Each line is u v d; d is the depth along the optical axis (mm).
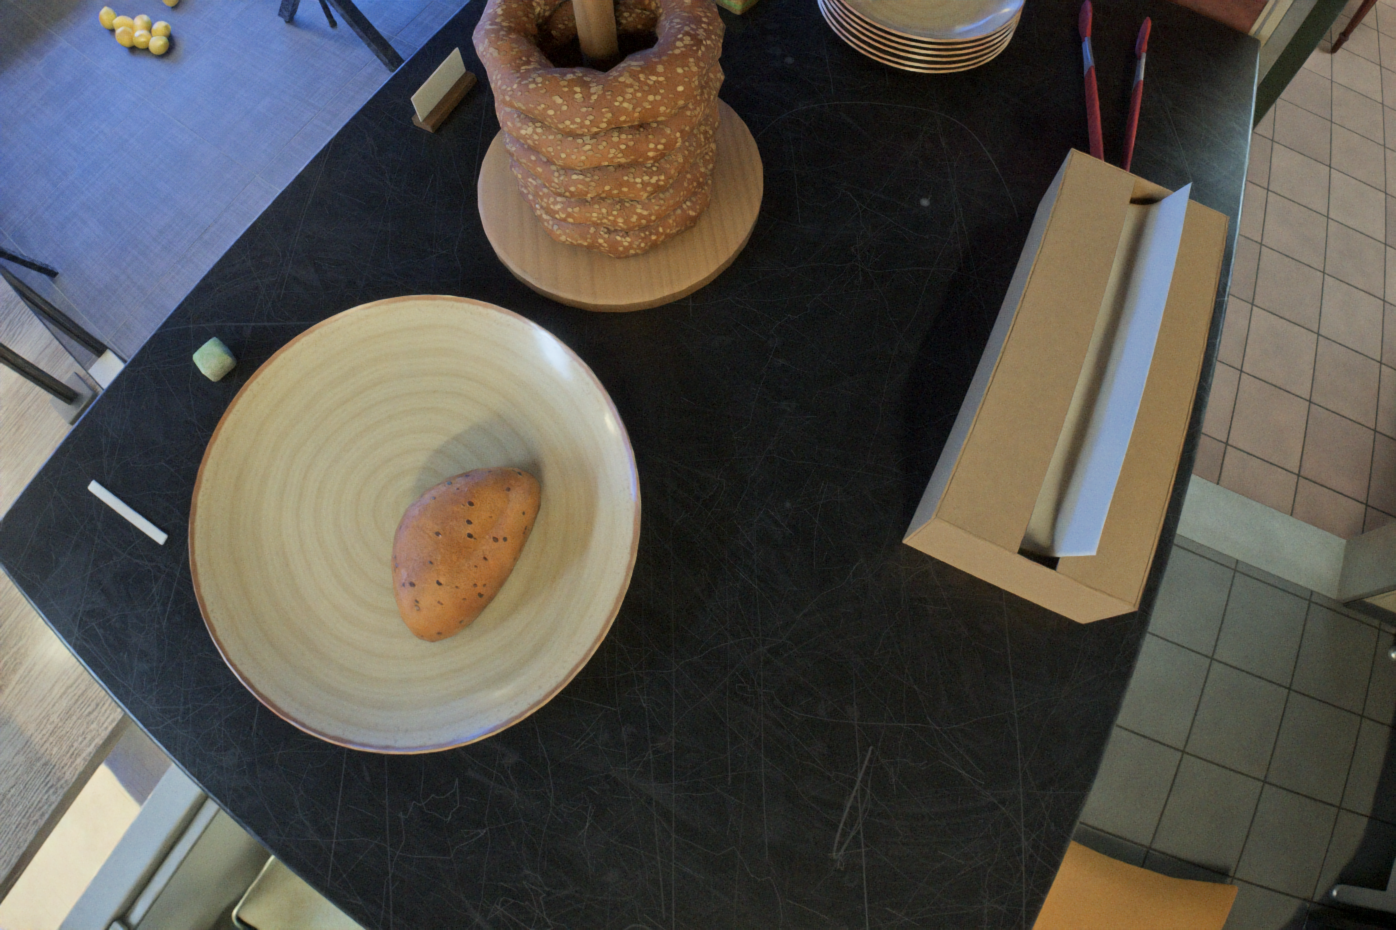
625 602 417
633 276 521
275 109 2255
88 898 500
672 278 520
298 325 515
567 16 493
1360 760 1195
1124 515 374
